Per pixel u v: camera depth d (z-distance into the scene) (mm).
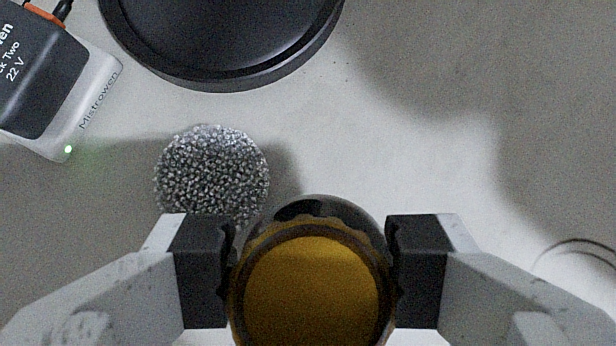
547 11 323
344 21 328
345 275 77
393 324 79
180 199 296
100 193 315
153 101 324
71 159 320
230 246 92
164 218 91
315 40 303
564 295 66
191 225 88
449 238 83
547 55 318
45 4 340
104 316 62
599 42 318
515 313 62
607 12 322
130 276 72
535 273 296
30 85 265
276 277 77
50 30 266
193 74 305
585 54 317
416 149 311
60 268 308
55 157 301
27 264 309
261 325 76
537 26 322
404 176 309
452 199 305
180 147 303
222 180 297
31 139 290
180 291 83
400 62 322
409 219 90
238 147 297
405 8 328
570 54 318
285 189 311
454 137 312
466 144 311
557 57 318
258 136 317
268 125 318
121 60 330
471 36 323
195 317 86
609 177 303
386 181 309
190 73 305
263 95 322
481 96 316
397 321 86
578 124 310
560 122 311
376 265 77
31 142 300
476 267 74
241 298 76
